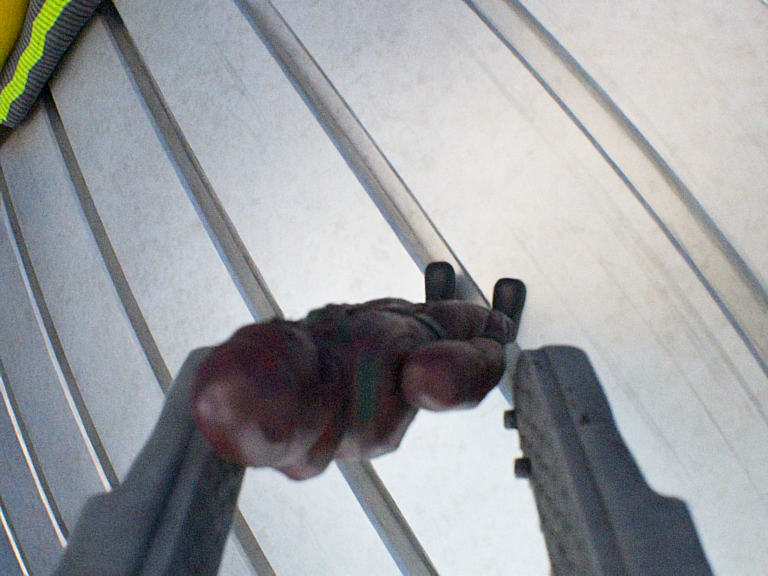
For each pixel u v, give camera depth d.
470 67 0.144
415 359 0.077
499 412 0.141
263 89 0.176
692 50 0.118
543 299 0.136
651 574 0.052
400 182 0.155
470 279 0.146
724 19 0.115
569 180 0.133
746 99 0.113
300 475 0.072
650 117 0.124
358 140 0.174
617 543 0.057
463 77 0.145
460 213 0.146
